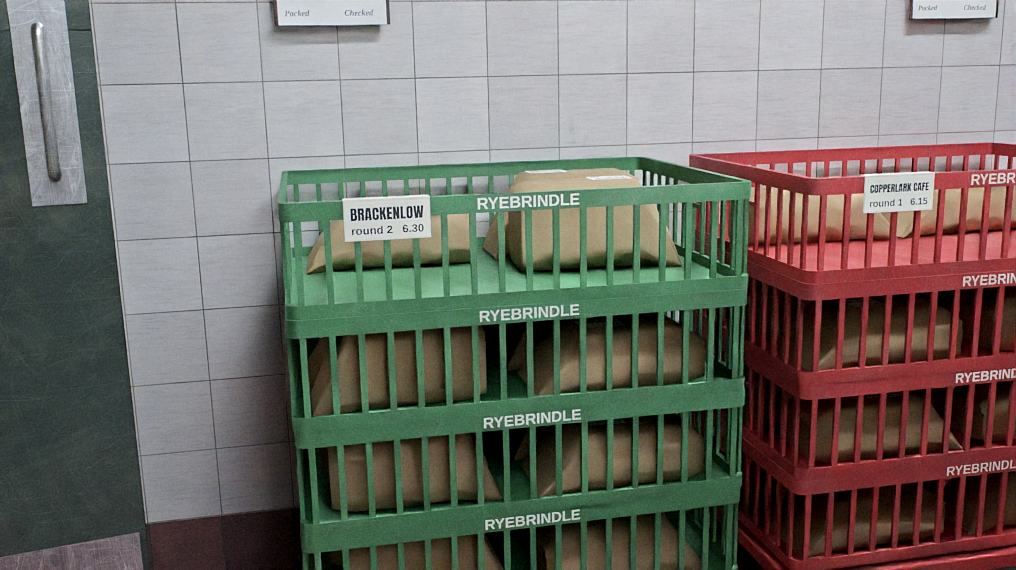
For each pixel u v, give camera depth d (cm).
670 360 164.0
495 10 200.2
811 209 196.4
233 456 207.9
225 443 206.9
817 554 179.2
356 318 149.1
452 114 202.7
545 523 163.2
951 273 169.8
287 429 209.1
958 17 219.4
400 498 156.8
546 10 202.4
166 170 193.2
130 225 193.9
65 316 159.0
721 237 171.3
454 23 199.0
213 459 207.1
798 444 181.8
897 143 225.6
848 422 174.3
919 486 177.7
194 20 188.6
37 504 162.9
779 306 188.4
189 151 193.3
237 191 196.8
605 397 160.6
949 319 174.1
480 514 160.3
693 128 214.4
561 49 204.7
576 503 163.5
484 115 204.2
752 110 216.5
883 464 174.8
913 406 178.5
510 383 171.5
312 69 195.0
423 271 180.7
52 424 161.4
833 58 218.0
